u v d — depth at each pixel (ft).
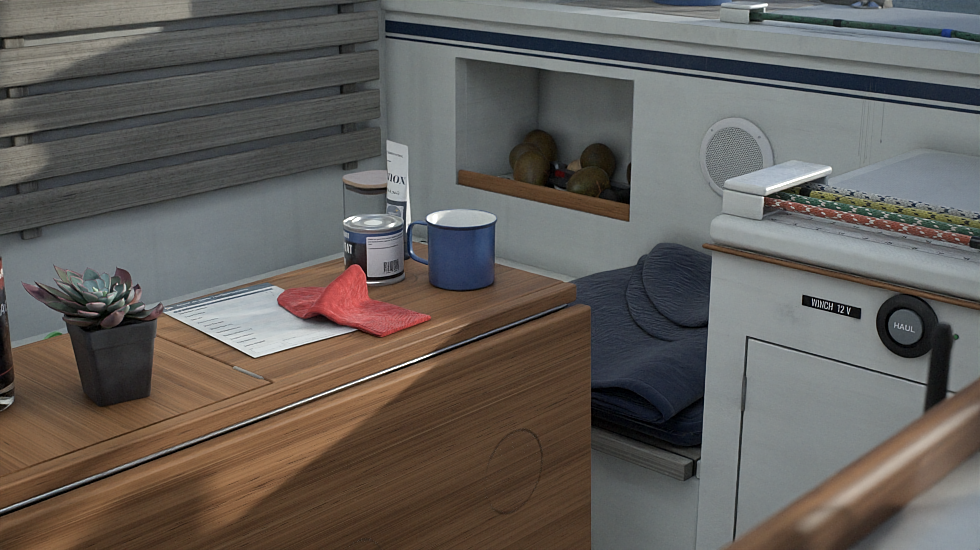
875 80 6.683
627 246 7.999
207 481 3.950
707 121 7.421
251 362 4.416
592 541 6.294
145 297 7.993
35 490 3.605
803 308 5.067
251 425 4.105
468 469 4.840
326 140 8.706
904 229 4.850
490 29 8.368
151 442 3.866
